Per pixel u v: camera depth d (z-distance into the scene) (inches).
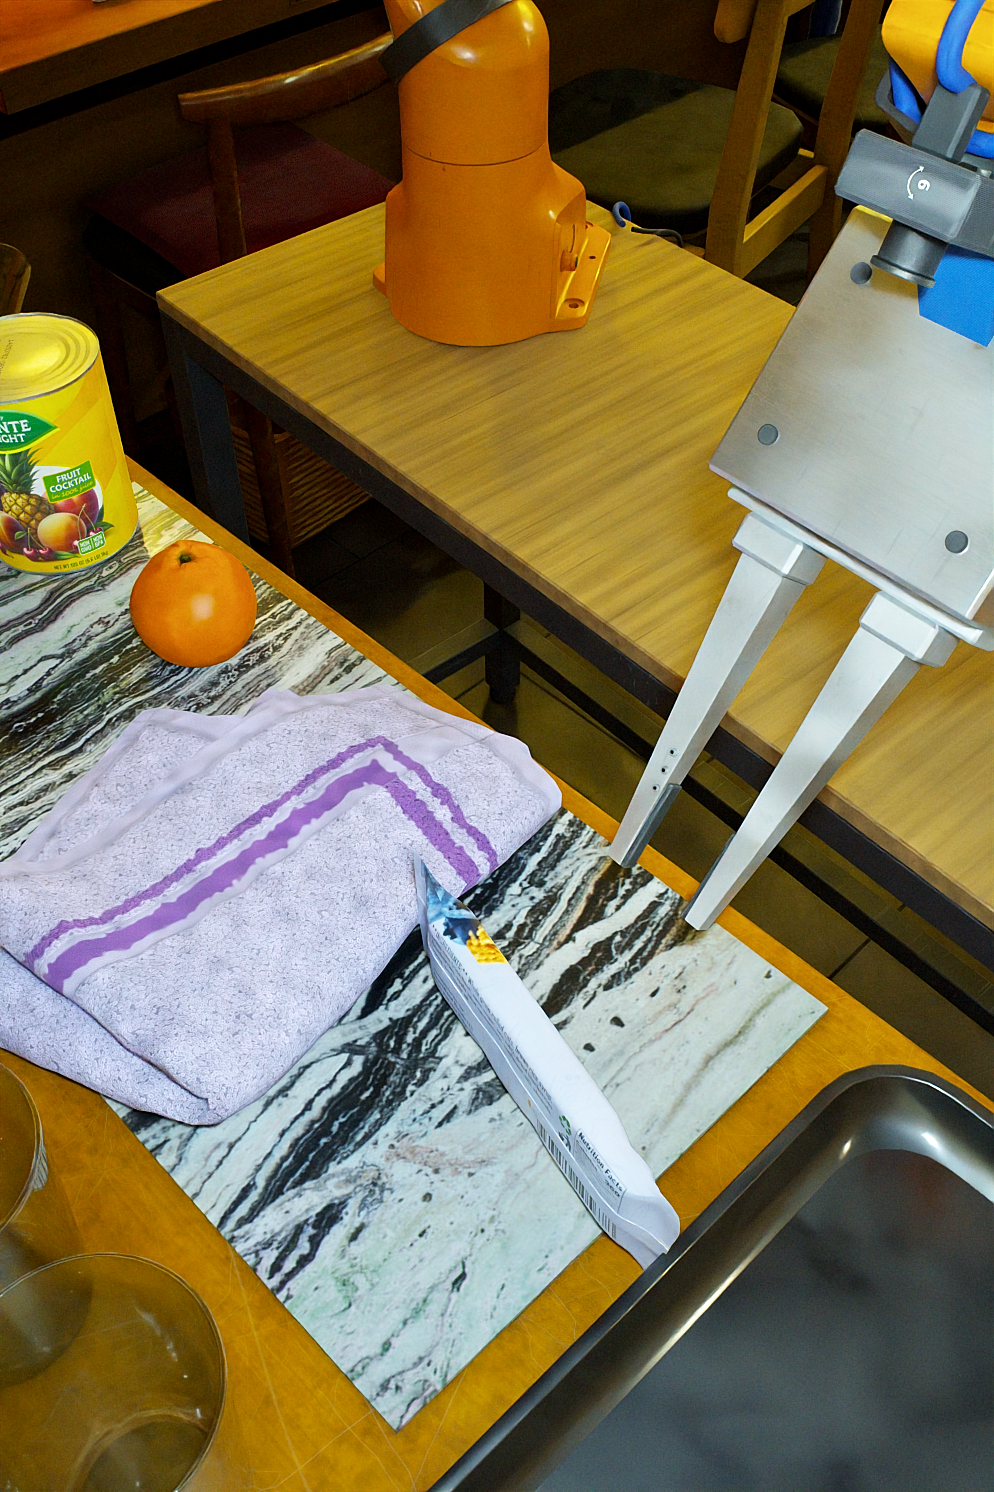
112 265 69.87
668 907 22.13
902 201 12.94
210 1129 19.59
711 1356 16.96
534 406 41.54
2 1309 18.01
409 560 79.87
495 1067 19.53
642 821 17.97
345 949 20.15
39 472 25.85
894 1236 17.96
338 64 60.79
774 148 76.07
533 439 40.42
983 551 14.73
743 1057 20.32
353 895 20.82
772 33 62.83
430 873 19.69
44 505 26.38
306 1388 17.35
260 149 73.40
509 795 22.55
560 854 22.85
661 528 37.66
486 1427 17.03
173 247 67.73
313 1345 17.71
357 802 21.90
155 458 86.12
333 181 71.01
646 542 37.27
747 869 17.14
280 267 47.19
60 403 25.13
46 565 27.41
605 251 47.12
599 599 35.75
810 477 15.96
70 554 27.32
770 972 21.30
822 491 15.87
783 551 16.76
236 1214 18.75
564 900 22.23
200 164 72.38
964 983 54.37
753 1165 17.98
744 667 17.46
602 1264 18.41
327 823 21.64
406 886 21.11
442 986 20.23
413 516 40.26
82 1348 17.68
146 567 25.18
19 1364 17.54
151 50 59.73
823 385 15.94
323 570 79.33
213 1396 17.28
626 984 21.17
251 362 43.32
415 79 38.96
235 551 28.28
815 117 82.09
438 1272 18.20
